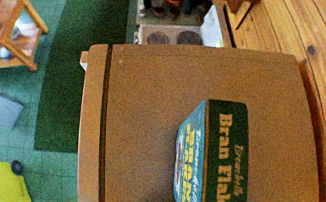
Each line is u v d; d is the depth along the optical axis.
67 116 2.121
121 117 0.451
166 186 0.408
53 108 2.136
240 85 0.500
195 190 0.202
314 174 0.432
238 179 0.187
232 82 0.501
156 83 0.484
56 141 2.018
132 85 0.478
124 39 2.500
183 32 1.503
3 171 1.532
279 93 0.503
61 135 2.046
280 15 0.659
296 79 0.525
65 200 1.824
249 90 0.497
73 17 2.587
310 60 0.522
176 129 0.451
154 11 1.516
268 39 0.774
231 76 0.506
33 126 2.050
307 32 0.519
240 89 0.496
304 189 0.418
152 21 1.531
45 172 1.897
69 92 2.215
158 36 1.550
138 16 1.541
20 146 1.955
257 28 0.861
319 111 0.489
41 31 2.316
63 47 2.410
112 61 0.495
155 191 0.403
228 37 1.156
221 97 0.484
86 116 0.443
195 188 0.204
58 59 2.347
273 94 0.500
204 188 0.182
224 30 1.172
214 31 1.252
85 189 0.390
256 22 0.863
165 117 0.458
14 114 1.962
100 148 0.429
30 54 2.121
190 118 0.289
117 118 0.449
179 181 0.321
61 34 2.478
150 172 0.416
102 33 2.512
